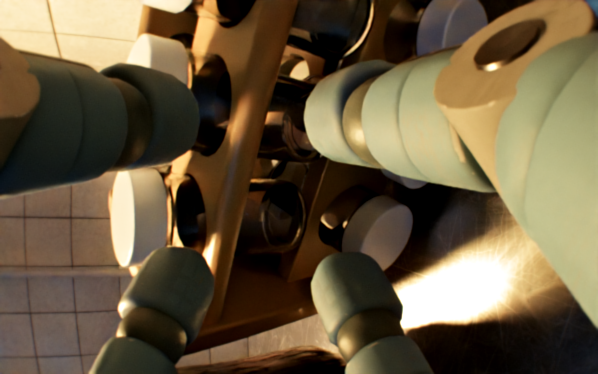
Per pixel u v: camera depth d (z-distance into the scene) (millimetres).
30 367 891
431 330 224
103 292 1042
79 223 1009
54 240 965
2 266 871
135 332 80
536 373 157
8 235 885
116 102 55
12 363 859
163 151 76
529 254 170
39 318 924
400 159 55
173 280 94
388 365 78
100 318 1032
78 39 509
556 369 148
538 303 162
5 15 384
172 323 86
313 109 84
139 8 435
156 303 87
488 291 190
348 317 94
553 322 153
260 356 212
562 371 144
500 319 181
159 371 75
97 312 1028
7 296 873
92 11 425
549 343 154
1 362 839
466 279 204
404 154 53
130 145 63
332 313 98
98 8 419
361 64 74
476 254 199
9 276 836
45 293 941
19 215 906
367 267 106
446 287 217
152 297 88
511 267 178
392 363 78
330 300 101
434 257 227
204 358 1215
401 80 52
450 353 209
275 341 420
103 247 1048
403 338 85
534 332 162
